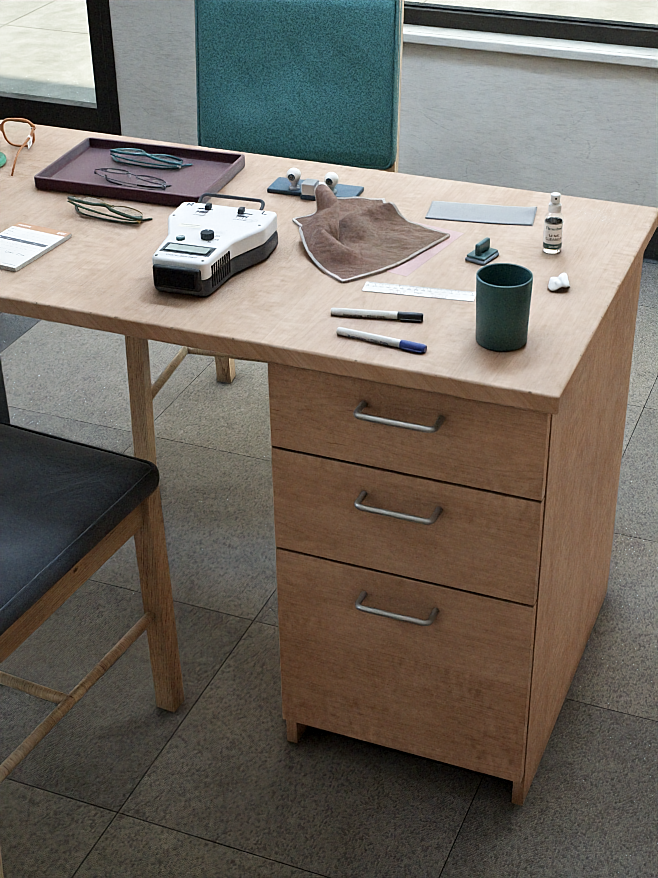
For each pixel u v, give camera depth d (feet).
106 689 8.123
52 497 6.926
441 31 12.554
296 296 6.741
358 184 7.898
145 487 7.093
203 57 9.693
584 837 7.148
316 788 7.455
